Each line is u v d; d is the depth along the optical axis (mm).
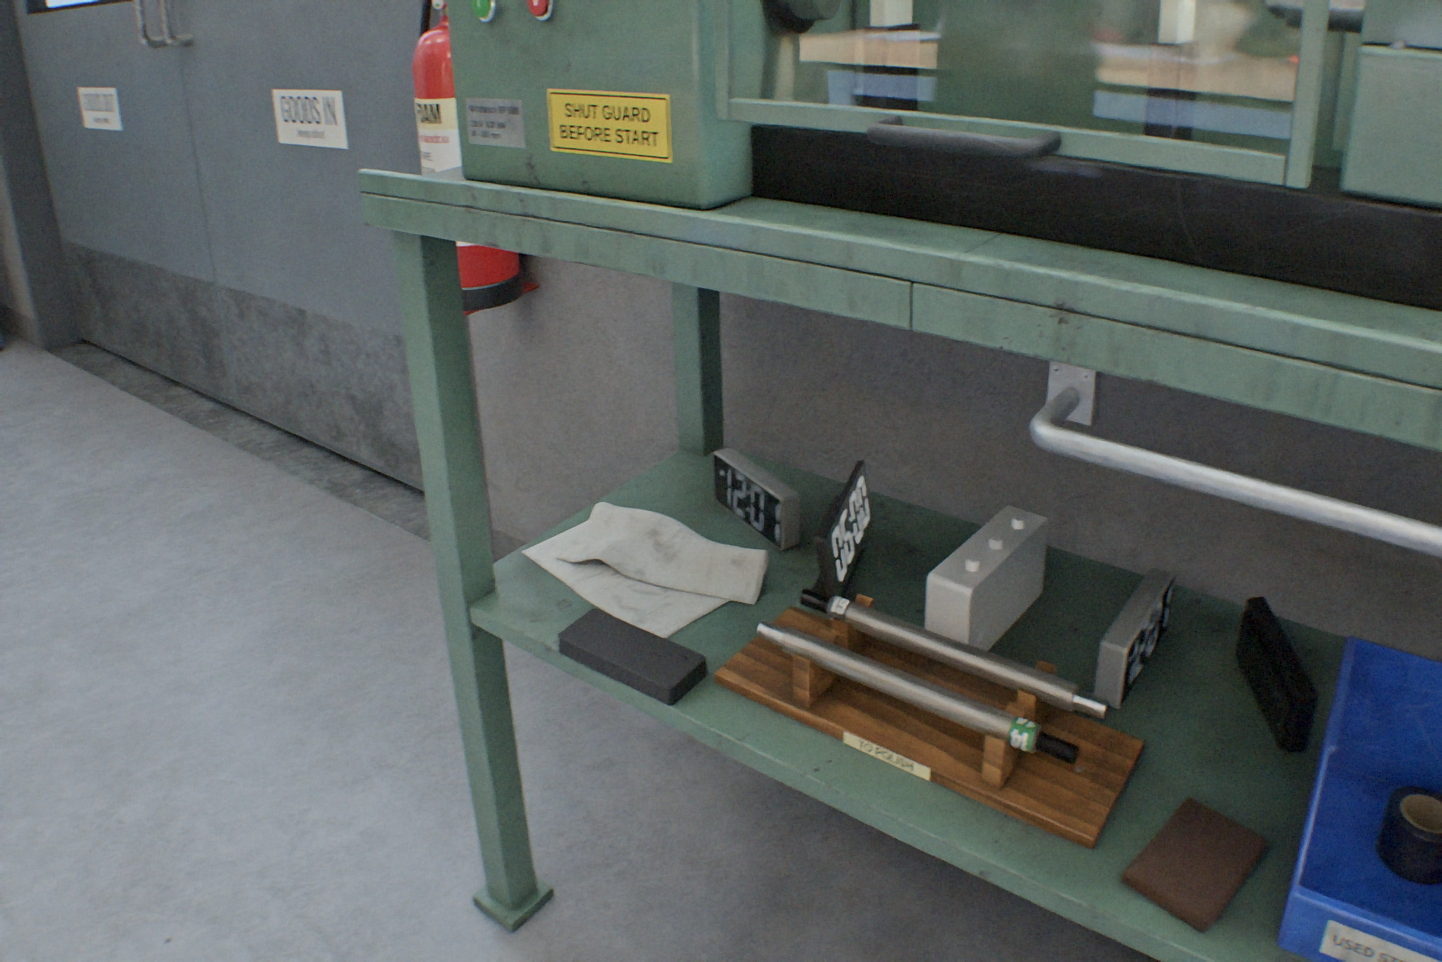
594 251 871
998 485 1369
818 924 1351
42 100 3288
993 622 1083
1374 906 759
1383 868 791
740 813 1536
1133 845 843
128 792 1578
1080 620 1132
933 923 1343
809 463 1552
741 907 1381
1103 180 746
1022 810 873
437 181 971
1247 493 551
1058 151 681
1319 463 1105
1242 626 1041
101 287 3382
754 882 1419
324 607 2050
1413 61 606
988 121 705
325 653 1912
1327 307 641
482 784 1299
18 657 1905
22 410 3071
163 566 2204
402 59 2045
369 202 1047
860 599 1078
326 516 2388
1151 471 582
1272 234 684
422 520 2350
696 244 804
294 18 2234
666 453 1727
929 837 872
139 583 2143
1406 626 1092
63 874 1422
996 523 1134
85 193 3258
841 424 1495
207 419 2925
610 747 1673
